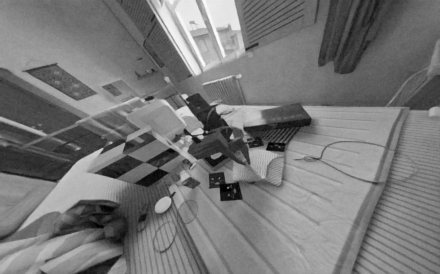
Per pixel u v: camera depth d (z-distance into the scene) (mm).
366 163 222
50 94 1937
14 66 1655
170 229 250
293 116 370
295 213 197
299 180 240
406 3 523
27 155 1746
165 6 1401
